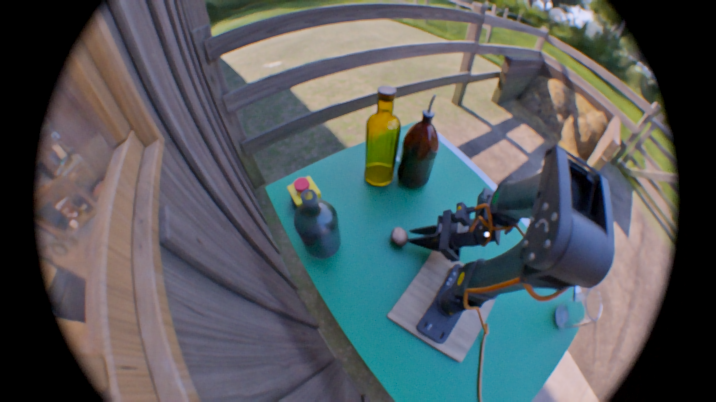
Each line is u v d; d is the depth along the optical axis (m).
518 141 2.170
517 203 0.267
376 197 0.646
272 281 0.764
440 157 0.737
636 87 11.740
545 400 0.742
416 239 0.517
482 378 0.358
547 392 0.774
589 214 0.149
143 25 0.221
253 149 1.483
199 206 0.386
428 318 0.441
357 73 2.931
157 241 0.182
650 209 1.569
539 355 0.359
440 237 0.470
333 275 0.522
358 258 0.546
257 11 8.572
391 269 0.530
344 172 0.698
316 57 3.372
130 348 0.090
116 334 0.084
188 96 0.492
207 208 0.434
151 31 0.264
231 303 0.319
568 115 2.236
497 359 0.379
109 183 0.156
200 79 0.835
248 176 1.668
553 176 0.155
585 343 0.901
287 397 0.233
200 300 0.226
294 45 3.906
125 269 0.133
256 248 0.761
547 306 0.434
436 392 0.354
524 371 0.344
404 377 0.382
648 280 1.007
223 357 0.194
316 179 0.684
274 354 0.354
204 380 0.133
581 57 1.833
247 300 0.405
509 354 0.381
